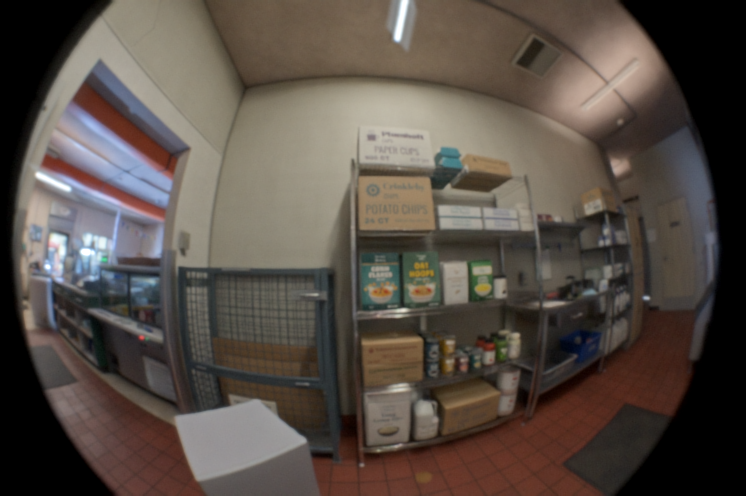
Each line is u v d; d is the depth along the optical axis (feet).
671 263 3.322
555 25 2.117
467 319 4.846
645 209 5.489
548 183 5.645
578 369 3.352
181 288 3.281
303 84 5.633
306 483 1.123
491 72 4.933
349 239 4.976
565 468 1.178
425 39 4.163
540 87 4.831
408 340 3.395
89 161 4.835
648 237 5.388
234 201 4.958
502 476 1.801
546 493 0.900
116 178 7.865
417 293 3.489
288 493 0.953
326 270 3.515
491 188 4.636
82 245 4.500
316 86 5.634
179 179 3.537
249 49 3.996
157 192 11.239
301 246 4.893
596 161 6.269
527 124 6.006
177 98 2.710
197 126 3.668
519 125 5.944
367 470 2.688
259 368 3.948
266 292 4.690
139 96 1.688
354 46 4.541
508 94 5.734
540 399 3.768
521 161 5.668
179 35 1.844
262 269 3.452
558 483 0.950
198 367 3.032
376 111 5.563
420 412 3.195
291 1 2.751
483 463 2.331
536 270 5.002
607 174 6.262
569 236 5.415
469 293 3.669
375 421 3.094
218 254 4.739
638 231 4.198
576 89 4.076
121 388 2.692
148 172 8.824
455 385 4.054
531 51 3.490
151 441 1.683
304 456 1.220
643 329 3.750
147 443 1.547
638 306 3.696
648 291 6.573
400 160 3.819
